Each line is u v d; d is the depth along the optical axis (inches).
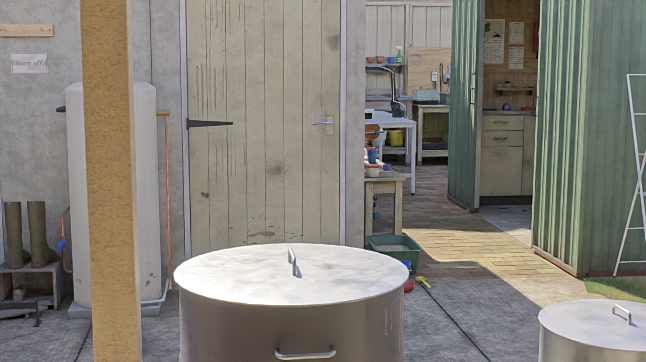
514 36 306.64
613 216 202.91
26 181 184.48
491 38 305.59
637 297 186.10
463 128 296.18
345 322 70.75
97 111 62.79
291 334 69.66
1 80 180.50
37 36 179.73
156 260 177.14
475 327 166.47
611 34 196.06
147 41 183.41
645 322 84.43
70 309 171.04
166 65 184.75
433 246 237.59
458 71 300.09
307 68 188.89
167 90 185.60
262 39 186.55
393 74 343.24
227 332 70.99
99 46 62.09
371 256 85.42
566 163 209.25
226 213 191.45
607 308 89.26
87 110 62.68
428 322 169.57
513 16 305.50
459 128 300.67
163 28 183.45
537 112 225.60
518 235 252.42
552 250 217.42
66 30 180.75
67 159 184.95
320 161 192.55
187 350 75.65
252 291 72.51
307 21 187.28
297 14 186.75
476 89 280.23
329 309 69.96
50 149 184.13
